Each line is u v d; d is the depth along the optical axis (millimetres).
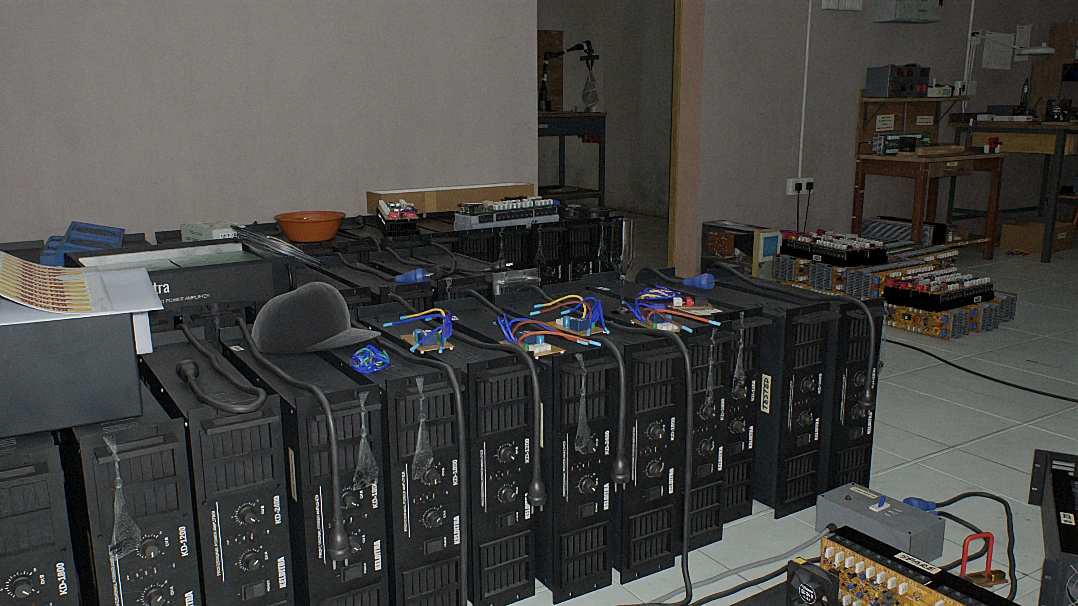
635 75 7310
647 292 2181
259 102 3381
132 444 1297
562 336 1821
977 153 5124
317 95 3492
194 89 3252
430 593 1628
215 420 1384
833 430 2104
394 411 1528
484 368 1623
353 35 3524
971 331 3741
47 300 1320
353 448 1491
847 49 5024
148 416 1419
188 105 3251
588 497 1750
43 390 1322
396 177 3731
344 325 1805
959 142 5594
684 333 1826
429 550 1608
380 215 3368
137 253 2247
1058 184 5141
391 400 1521
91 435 1273
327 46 3478
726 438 1954
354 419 1488
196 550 1475
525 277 2456
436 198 3667
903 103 5328
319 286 1788
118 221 3200
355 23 3519
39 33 2968
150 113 3190
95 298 1371
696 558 1929
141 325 1668
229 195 3387
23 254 2894
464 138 3864
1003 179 6065
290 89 3433
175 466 1337
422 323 1988
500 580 1739
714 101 4577
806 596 1677
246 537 1455
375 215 3619
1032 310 4104
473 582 1700
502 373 1604
